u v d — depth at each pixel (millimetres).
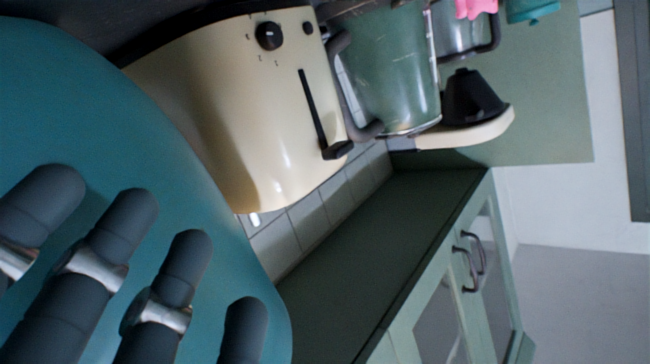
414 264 773
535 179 2315
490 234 1197
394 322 648
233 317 106
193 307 168
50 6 187
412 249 827
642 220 2042
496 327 1332
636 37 1752
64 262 103
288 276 888
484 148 1083
